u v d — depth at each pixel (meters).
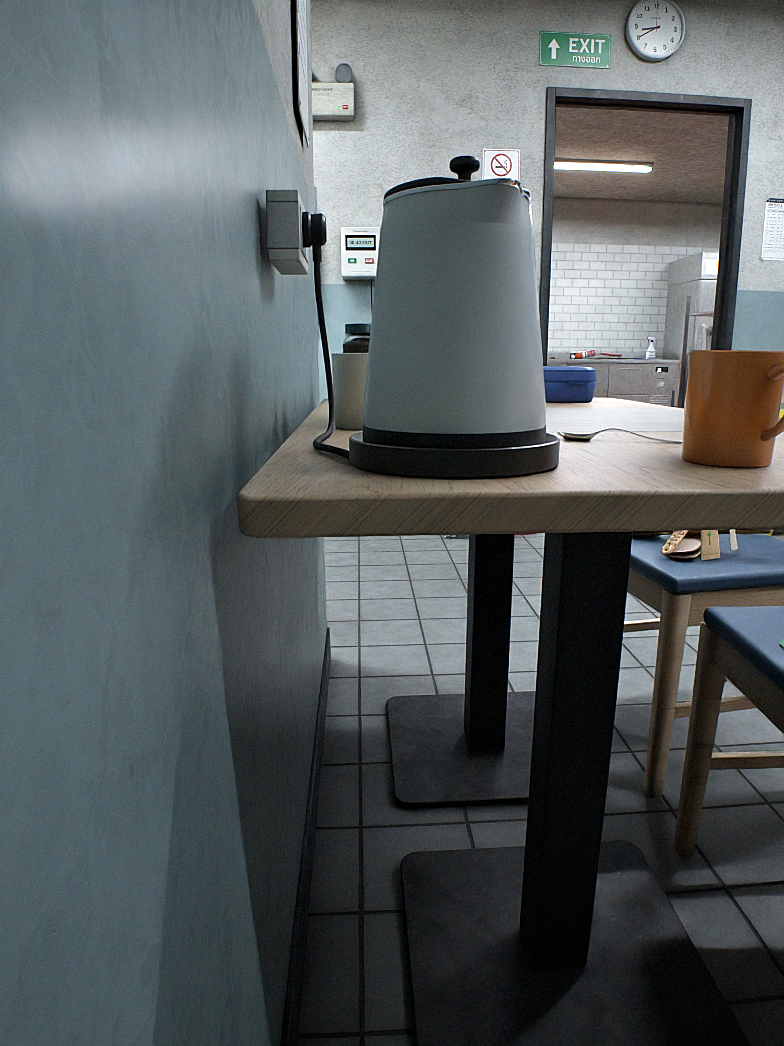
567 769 0.798
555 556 0.757
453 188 0.461
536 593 2.406
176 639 0.356
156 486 0.326
